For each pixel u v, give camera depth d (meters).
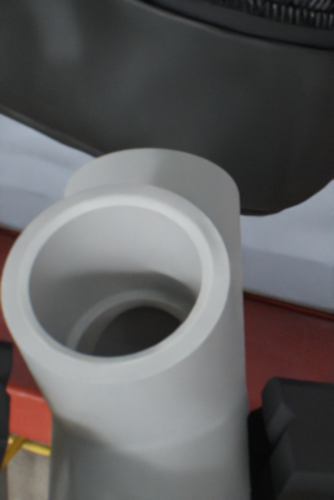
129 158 0.165
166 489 0.138
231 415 0.150
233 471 0.146
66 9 0.211
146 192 0.139
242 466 0.149
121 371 0.126
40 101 0.224
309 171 0.230
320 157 0.230
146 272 0.152
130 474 0.139
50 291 0.141
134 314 0.176
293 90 0.217
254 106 0.217
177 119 0.217
